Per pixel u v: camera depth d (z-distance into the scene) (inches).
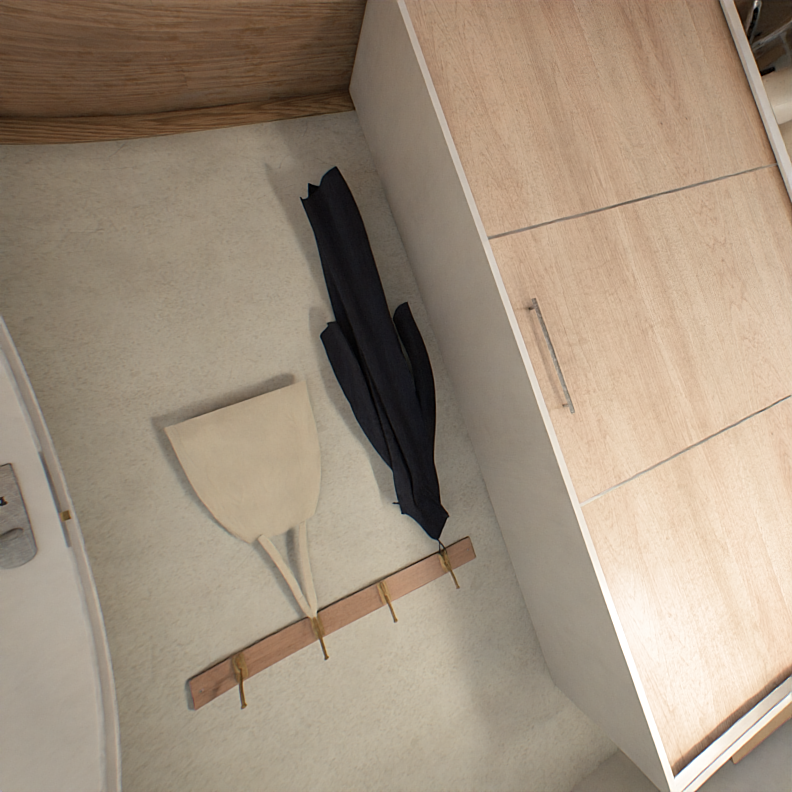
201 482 66.54
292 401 71.78
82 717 57.10
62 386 64.74
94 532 63.92
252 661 67.04
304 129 79.81
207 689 65.21
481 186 59.50
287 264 76.09
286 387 71.98
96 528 64.02
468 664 77.23
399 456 74.96
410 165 68.79
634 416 62.53
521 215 60.85
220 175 74.50
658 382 64.53
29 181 66.84
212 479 67.01
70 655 57.11
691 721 59.42
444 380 82.04
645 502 61.36
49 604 56.98
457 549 78.43
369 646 72.72
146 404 67.32
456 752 74.91
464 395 77.73
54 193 67.38
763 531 67.10
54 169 67.80
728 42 77.99
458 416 82.04
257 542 69.60
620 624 56.38
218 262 72.79
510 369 60.26
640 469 61.77
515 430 64.31
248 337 72.81
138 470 66.06
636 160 68.37
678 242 68.98
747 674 63.08
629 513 60.37
